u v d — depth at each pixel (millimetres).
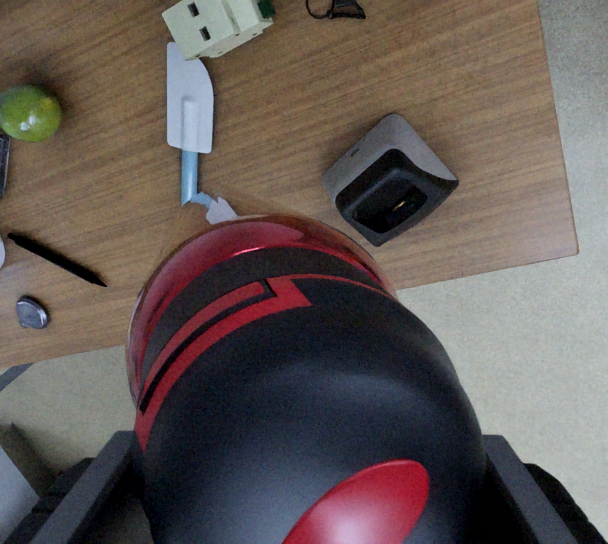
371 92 447
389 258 516
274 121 481
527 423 1522
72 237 612
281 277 85
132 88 503
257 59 459
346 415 66
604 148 1130
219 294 86
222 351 71
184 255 113
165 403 73
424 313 1440
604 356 1359
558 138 425
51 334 702
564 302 1318
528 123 426
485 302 1376
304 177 499
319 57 445
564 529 68
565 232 459
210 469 64
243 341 70
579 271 1271
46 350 720
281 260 95
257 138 493
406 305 1443
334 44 436
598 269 1256
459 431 71
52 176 578
